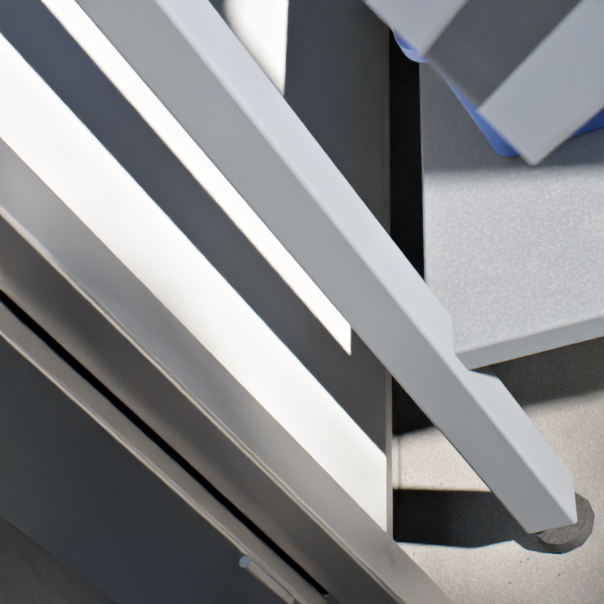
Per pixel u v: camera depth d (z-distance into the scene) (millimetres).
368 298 820
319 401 898
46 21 751
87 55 777
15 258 686
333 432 902
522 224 907
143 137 804
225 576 861
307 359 901
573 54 53
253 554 846
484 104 60
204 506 814
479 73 59
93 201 738
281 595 862
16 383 729
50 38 749
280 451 829
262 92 740
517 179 931
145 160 798
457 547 1046
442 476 1087
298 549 868
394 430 1131
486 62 58
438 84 1015
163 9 676
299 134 766
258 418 818
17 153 692
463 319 882
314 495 850
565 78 55
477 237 916
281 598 864
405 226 1254
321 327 933
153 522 820
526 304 869
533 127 59
